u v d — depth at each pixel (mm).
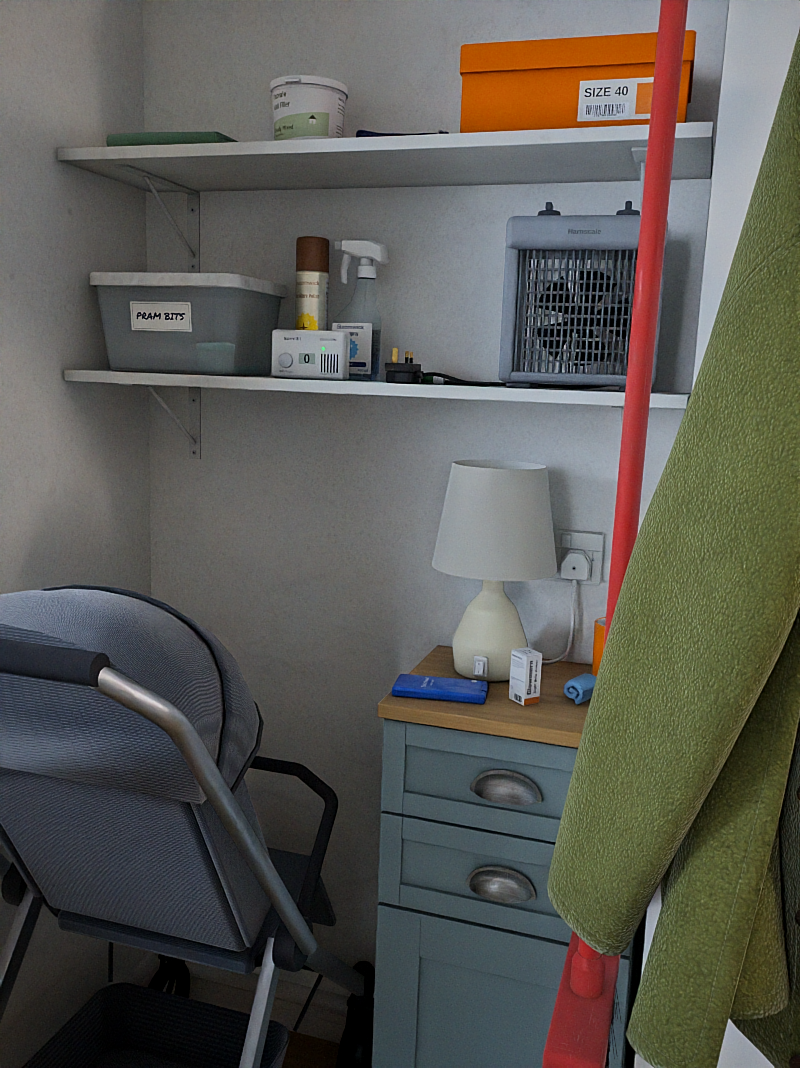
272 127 1621
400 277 1593
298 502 1717
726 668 661
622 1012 1328
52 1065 1455
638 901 758
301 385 1400
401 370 1370
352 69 1564
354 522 1689
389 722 1369
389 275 1598
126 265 1677
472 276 1556
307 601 1743
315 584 1732
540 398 1295
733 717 665
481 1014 1406
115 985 1589
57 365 1522
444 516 1450
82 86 1525
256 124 1629
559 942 1347
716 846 711
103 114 1582
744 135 774
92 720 1057
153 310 1494
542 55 1253
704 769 689
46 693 1058
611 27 1433
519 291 1319
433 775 1370
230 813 1021
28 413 1467
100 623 1047
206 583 1803
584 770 805
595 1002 952
